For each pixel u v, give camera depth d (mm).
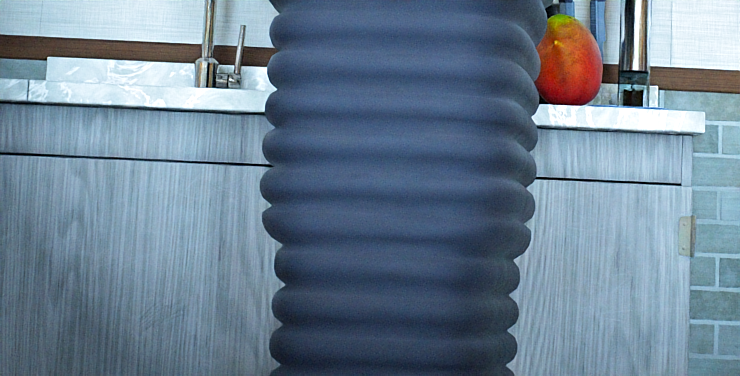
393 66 1986
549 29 2609
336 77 1997
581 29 2616
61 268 2554
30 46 3073
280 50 2053
